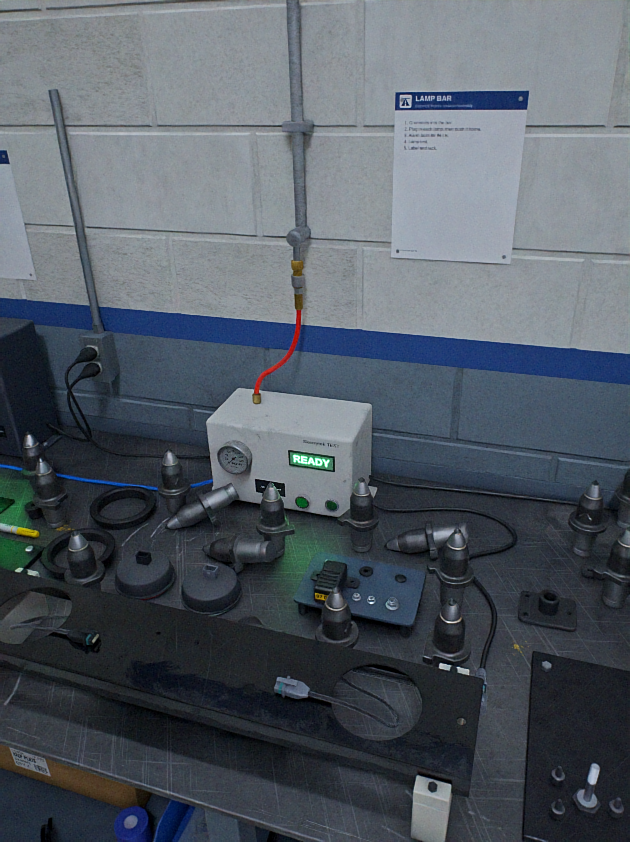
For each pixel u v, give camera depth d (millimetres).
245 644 931
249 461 1321
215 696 857
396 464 1468
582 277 1182
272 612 1128
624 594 1099
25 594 1081
